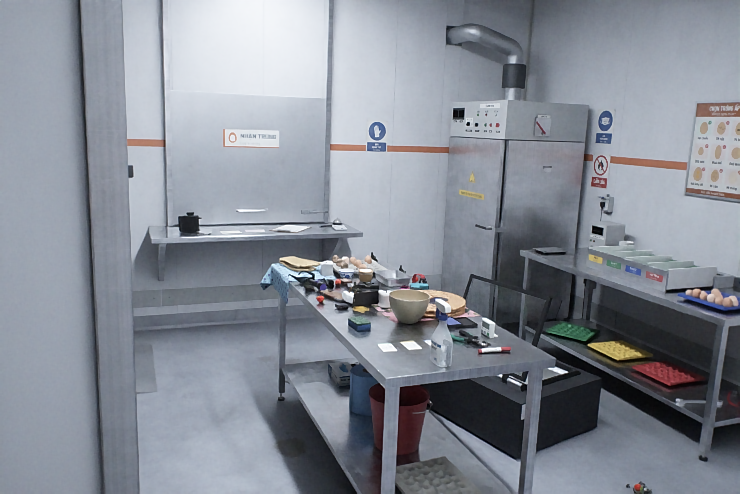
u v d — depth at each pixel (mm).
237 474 3065
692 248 4260
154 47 4738
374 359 2305
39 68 643
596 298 5158
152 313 5100
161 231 4745
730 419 3367
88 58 649
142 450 3253
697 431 3695
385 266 3843
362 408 3244
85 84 653
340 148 5409
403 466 2733
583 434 3606
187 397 3893
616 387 4295
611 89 4918
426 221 5840
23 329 684
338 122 5360
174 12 4742
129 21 4645
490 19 5690
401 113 5551
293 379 3675
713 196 4073
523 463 2494
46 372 701
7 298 673
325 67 5232
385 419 2230
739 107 3883
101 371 712
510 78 5420
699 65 4159
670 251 4434
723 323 3174
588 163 5192
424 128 5657
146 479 2994
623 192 4836
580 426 3573
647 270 3794
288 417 3678
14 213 660
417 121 5620
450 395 3673
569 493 3010
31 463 713
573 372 3635
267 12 4984
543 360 2370
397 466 2725
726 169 3982
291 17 5057
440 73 5613
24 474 713
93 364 717
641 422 3784
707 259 4152
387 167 5599
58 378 706
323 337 5081
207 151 4983
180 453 3238
